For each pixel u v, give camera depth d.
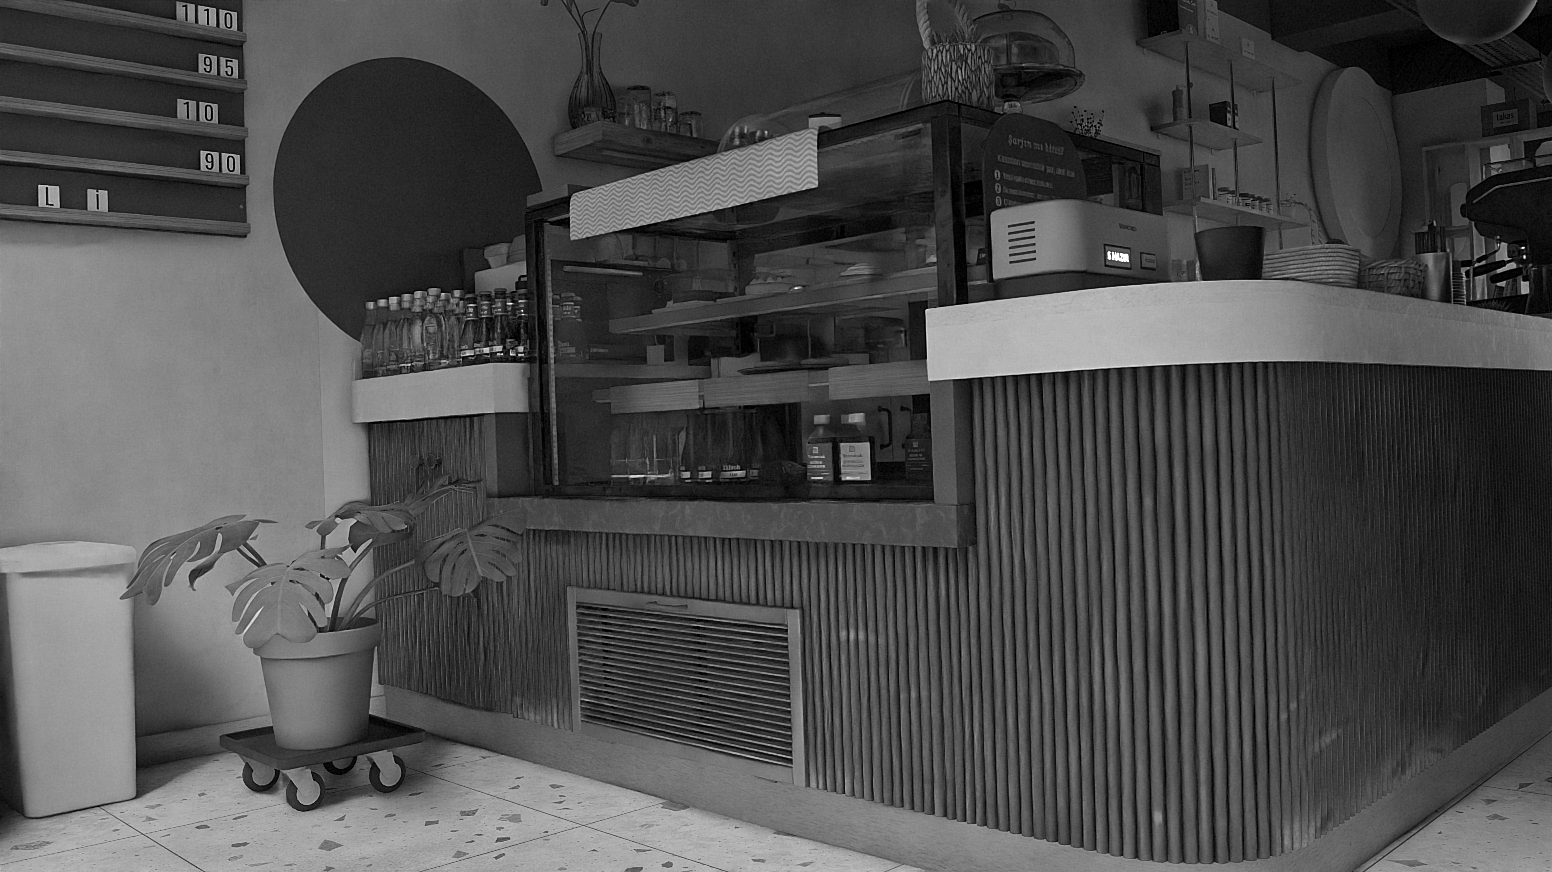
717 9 4.278
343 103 3.328
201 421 3.048
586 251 3.438
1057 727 1.858
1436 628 2.195
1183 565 1.747
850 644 2.145
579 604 2.669
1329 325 1.793
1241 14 7.094
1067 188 2.170
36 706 2.501
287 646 2.541
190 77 2.990
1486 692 2.395
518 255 3.380
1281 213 7.033
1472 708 2.333
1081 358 1.771
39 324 2.798
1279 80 6.956
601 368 3.045
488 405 2.850
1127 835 1.781
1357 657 1.937
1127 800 1.781
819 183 2.762
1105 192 2.577
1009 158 2.052
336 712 2.588
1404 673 2.086
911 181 2.777
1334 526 1.886
